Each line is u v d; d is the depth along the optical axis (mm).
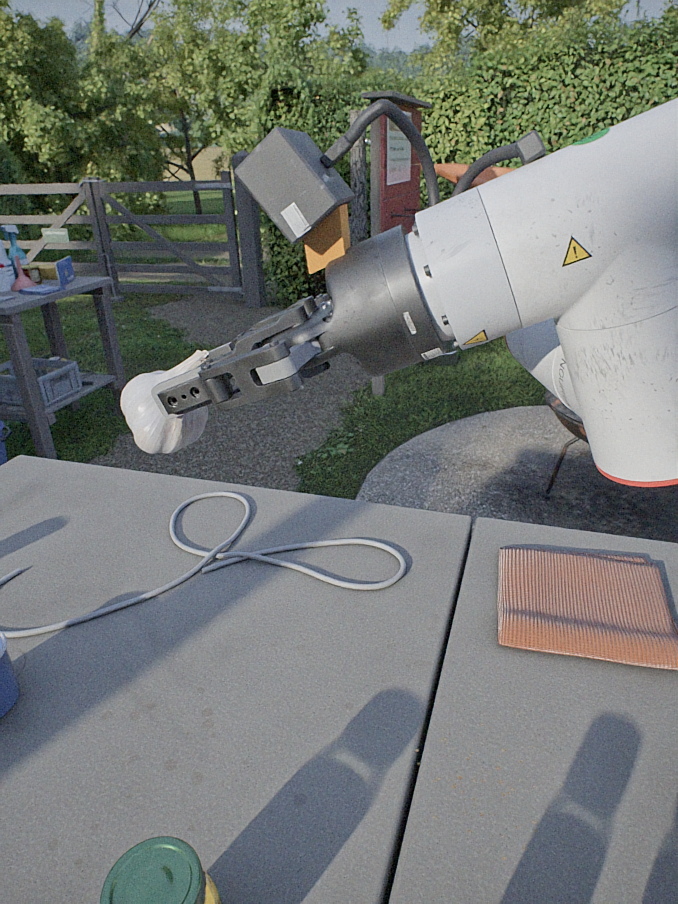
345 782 443
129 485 861
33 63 9310
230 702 512
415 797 432
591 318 315
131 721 498
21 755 472
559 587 617
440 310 322
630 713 489
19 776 456
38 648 576
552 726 480
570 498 2454
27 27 9158
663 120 280
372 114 322
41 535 752
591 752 458
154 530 754
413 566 672
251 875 388
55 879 390
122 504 813
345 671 539
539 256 295
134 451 2991
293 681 530
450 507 2421
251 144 10018
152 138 11656
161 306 5946
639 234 285
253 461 2852
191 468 2807
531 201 293
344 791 437
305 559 690
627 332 309
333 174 343
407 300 316
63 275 2960
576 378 351
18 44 8995
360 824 415
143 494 836
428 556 688
